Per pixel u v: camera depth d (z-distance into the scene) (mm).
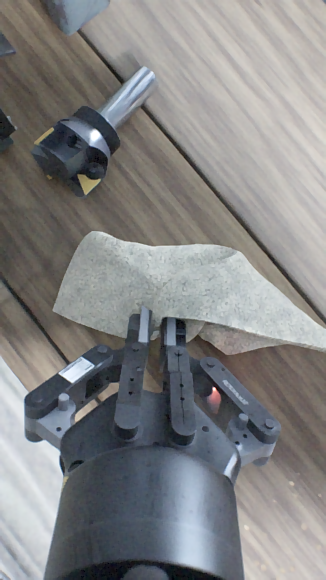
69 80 359
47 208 349
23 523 325
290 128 355
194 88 358
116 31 363
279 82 359
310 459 332
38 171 352
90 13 353
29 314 347
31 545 323
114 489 180
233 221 349
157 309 304
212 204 350
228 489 199
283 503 329
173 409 235
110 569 161
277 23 363
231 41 362
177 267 318
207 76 359
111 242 320
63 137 305
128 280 316
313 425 334
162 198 350
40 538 324
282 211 349
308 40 362
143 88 338
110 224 348
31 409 233
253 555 326
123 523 168
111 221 349
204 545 167
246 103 357
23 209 349
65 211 349
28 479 328
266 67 360
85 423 231
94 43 362
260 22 364
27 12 365
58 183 351
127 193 351
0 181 351
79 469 198
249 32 363
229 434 250
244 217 349
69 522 179
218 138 354
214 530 175
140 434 229
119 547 161
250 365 338
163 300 300
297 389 337
